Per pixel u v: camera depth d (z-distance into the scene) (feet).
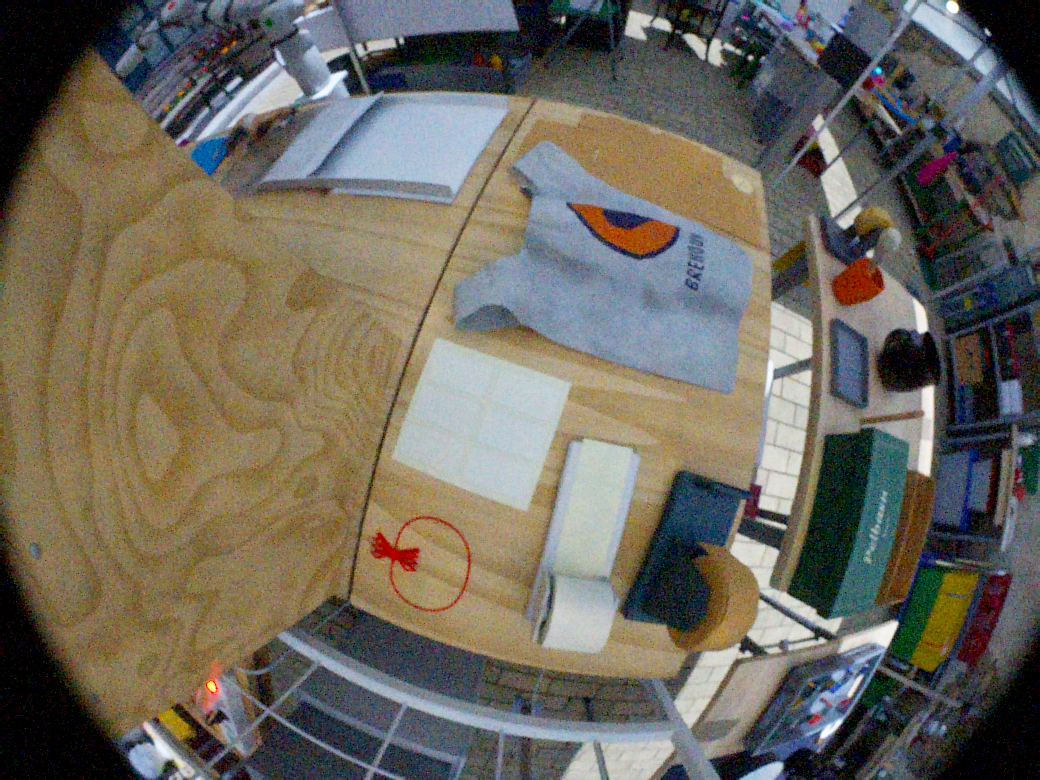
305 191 1.136
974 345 2.800
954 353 3.477
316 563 0.701
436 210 1.107
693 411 0.993
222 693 0.517
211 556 0.322
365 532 0.893
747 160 4.352
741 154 4.373
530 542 0.908
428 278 1.052
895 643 2.087
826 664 0.836
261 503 0.476
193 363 0.287
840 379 1.023
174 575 0.223
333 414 0.715
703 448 0.971
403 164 1.128
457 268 1.061
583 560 0.857
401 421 0.964
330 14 2.182
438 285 1.084
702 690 2.755
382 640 1.842
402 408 0.971
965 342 3.125
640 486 0.946
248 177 1.178
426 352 1.005
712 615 0.540
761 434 2.803
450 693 1.508
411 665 1.680
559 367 1.007
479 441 0.957
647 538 0.916
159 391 0.229
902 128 4.406
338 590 0.840
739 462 0.964
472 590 0.872
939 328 4.037
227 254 0.300
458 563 0.888
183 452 0.279
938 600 1.651
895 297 1.150
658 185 1.151
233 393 0.381
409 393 0.980
